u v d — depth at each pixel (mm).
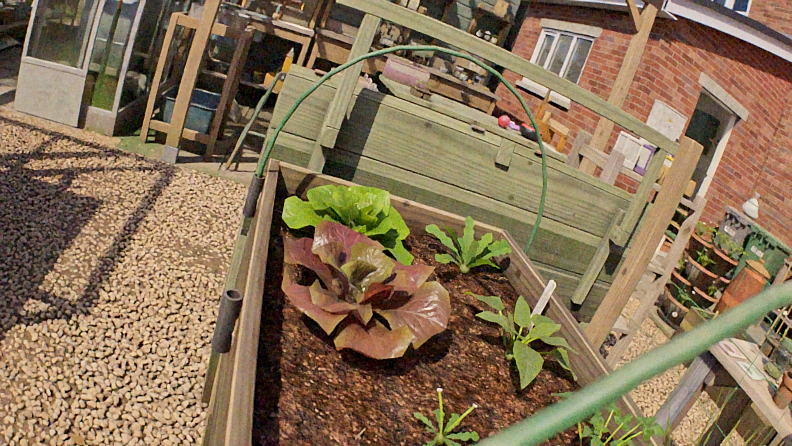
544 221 1192
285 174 876
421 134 1064
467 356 618
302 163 1056
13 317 1199
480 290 824
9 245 1470
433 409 497
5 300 1245
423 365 566
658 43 4381
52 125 2523
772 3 5039
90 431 1034
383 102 1027
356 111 1026
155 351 1415
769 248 4302
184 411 1242
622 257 1276
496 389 573
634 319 1808
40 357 1135
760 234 4448
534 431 119
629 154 1536
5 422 887
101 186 2148
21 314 1235
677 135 4646
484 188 1135
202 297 1735
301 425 416
